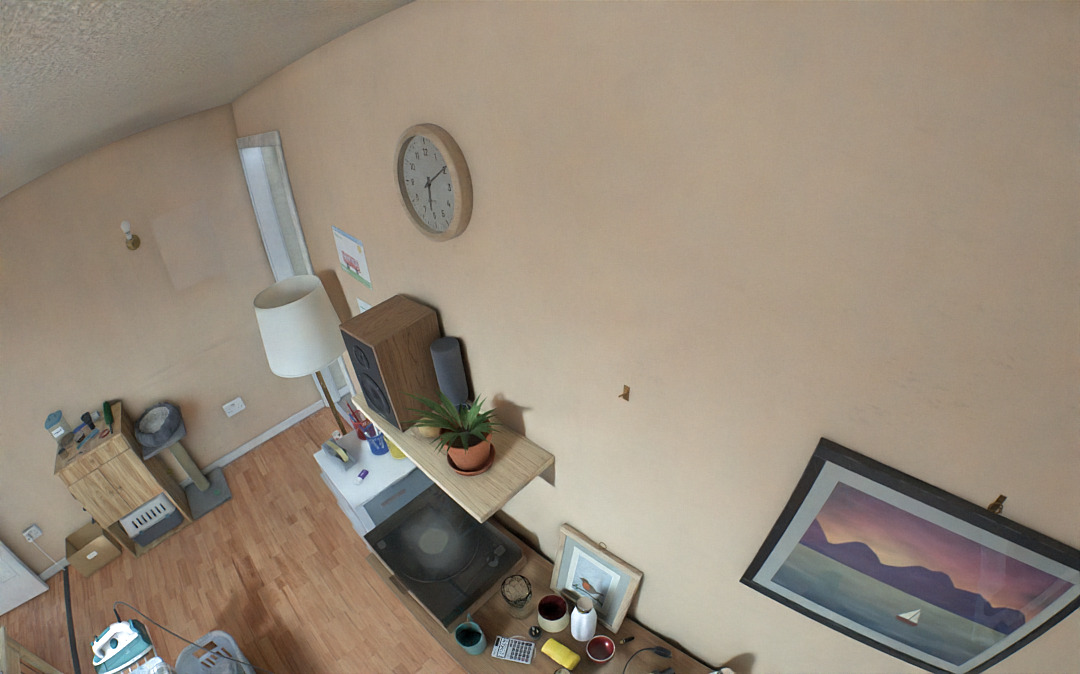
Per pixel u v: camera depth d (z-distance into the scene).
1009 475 0.326
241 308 2.376
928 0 0.224
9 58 0.143
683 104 0.451
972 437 0.356
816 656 0.684
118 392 1.812
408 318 1.018
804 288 0.453
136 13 0.255
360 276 1.360
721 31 0.378
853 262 0.400
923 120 0.286
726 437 0.629
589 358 0.765
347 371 2.065
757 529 0.662
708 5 0.371
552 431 0.961
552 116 0.582
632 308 0.648
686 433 0.684
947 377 0.363
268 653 1.486
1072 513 0.258
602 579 1.073
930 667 0.457
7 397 1.164
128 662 0.663
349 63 0.874
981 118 0.243
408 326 0.989
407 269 1.096
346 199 1.190
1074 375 0.242
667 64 0.438
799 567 0.611
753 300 0.506
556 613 1.159
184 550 1.892
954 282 0.326
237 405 2.495
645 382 0.697
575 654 1.016
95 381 1.672
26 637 0.909
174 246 1.911
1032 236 0.247
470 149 0.729
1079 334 0.230
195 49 0.522
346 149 1.060
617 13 0.441
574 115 0.557
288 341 1.343
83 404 1.620
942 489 0.402
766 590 0.684
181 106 1.239
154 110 1.039
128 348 1.822
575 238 0.662
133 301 1.788
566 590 1.196
